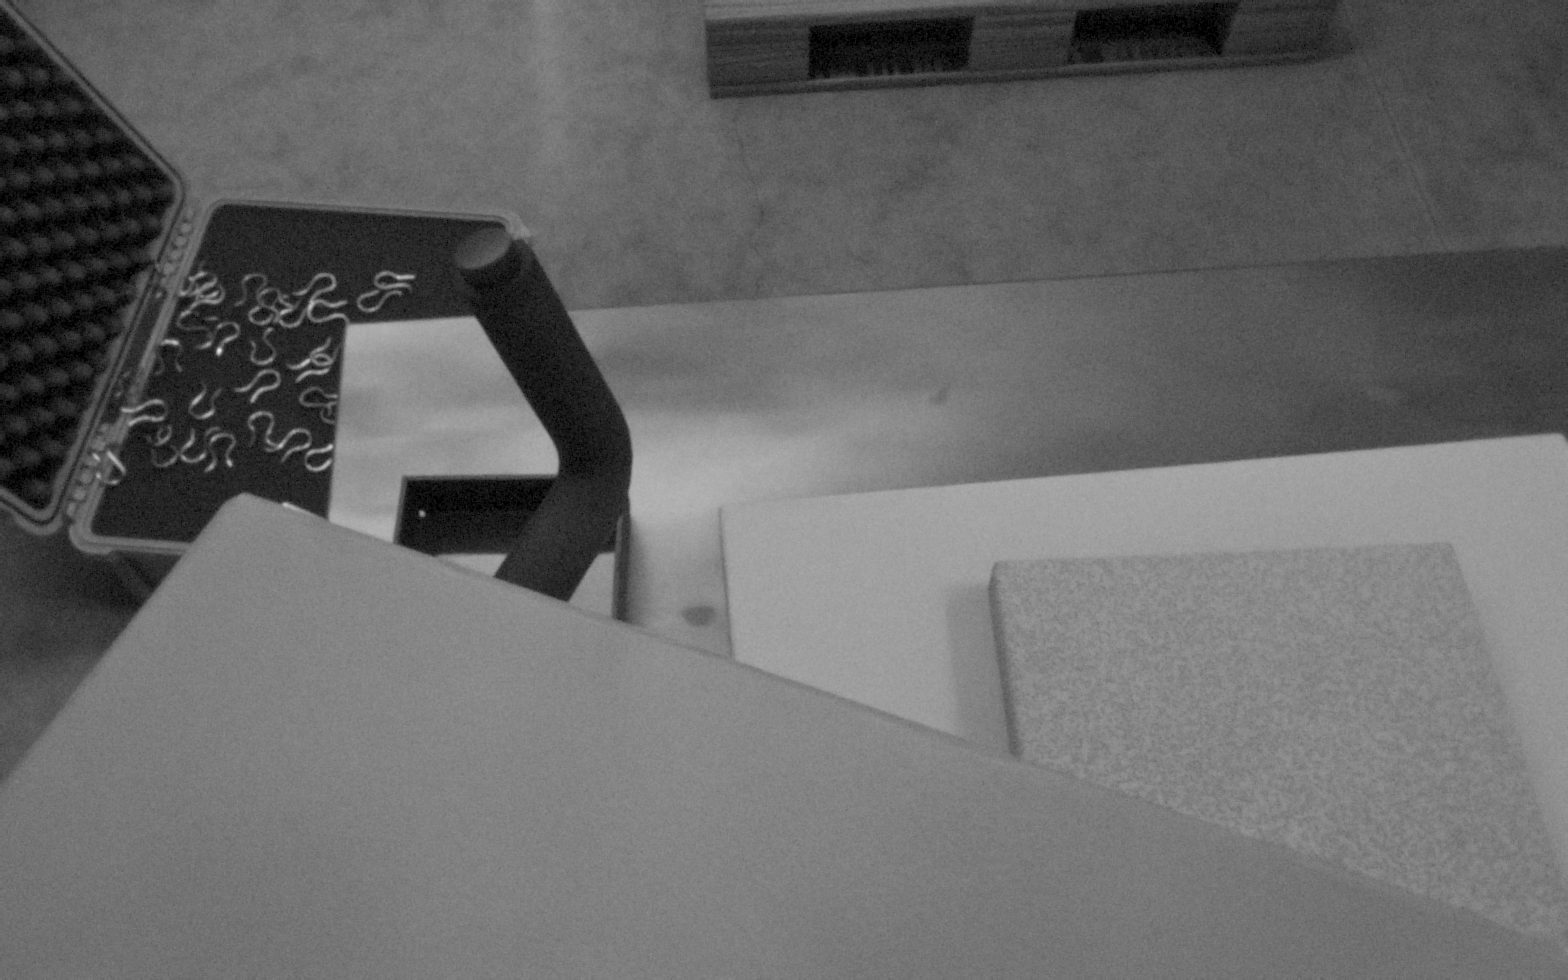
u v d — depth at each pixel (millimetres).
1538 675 631
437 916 398
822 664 635
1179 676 605
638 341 760
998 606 626
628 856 400
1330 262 787
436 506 697
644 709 426
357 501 709
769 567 660
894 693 628
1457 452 692
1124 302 772
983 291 777
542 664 440
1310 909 362
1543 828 571
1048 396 741
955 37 2199
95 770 444
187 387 1698
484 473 717
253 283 1780
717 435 729
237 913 409
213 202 1837
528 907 396
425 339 761
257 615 469
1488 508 676
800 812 399
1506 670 633
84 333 1656
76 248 1670
